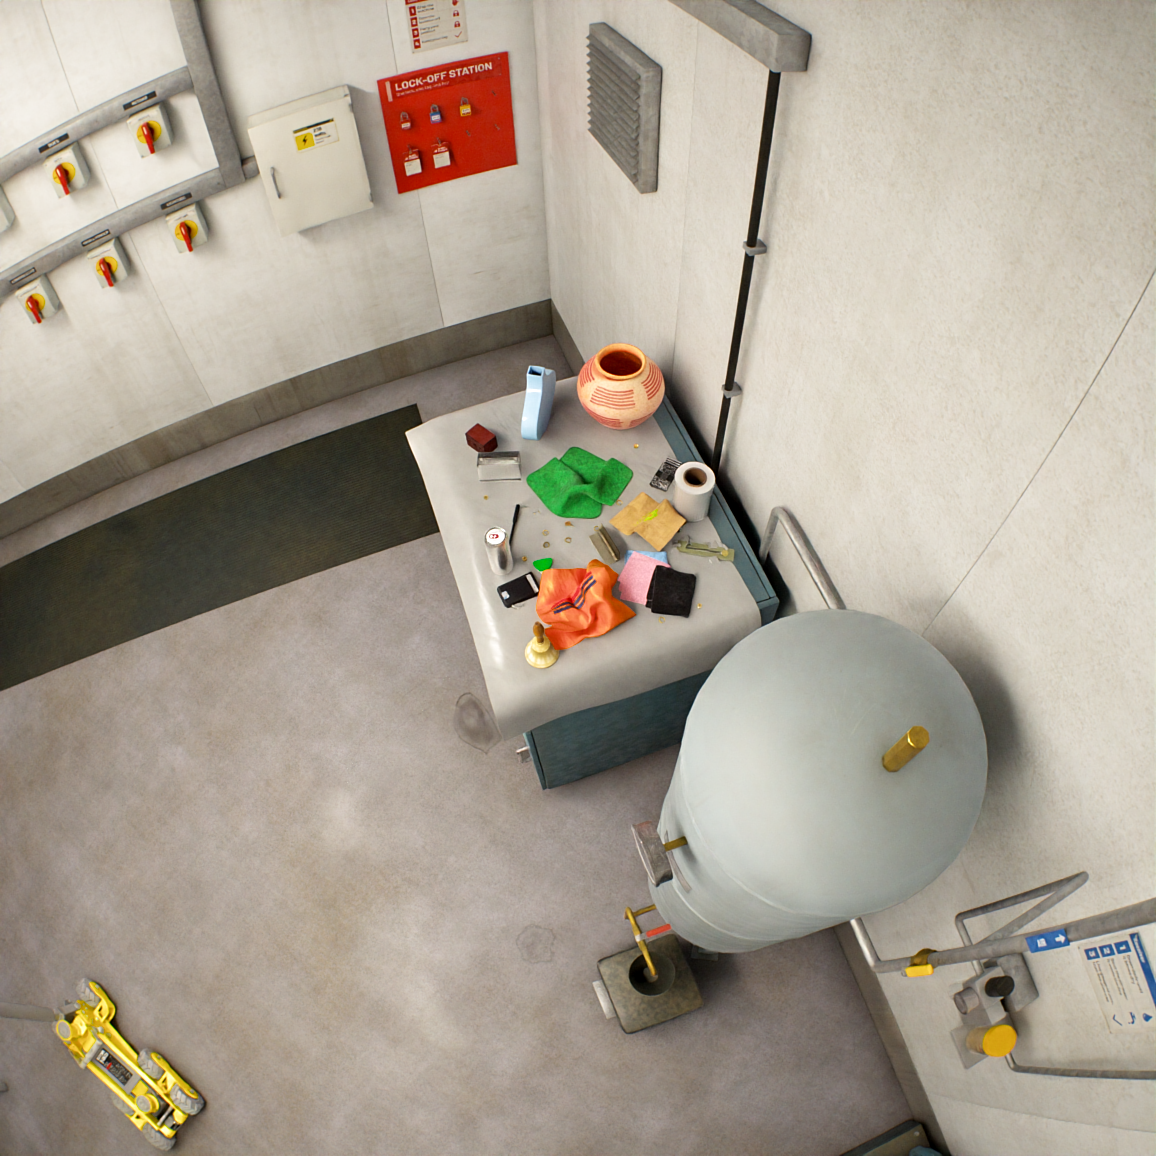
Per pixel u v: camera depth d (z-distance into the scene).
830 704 1.048
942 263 1.023
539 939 2.474
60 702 2.853
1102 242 0.710
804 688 1.064
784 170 1.330
